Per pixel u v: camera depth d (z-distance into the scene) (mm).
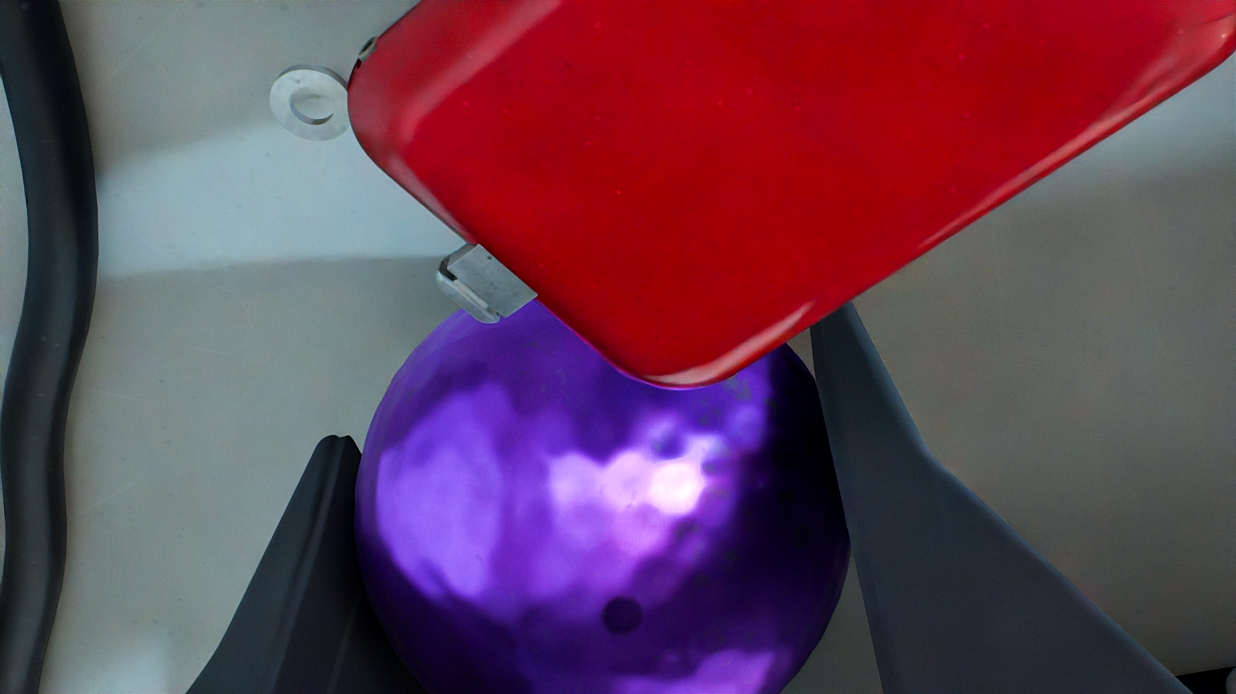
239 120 180
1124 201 174
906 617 135
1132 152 171
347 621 171
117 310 197
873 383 158
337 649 168
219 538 217
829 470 166
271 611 164
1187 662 211
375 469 166
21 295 198
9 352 203
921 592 137
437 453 160
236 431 206
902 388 191
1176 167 171
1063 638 128
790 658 166
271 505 213
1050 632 129
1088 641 127
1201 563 201
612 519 154
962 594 135
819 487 164
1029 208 176
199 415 205
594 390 157
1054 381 188
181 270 193
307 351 198
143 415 206
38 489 207
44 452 204
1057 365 187
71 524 219
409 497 161
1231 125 168
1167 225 175
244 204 187
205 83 178
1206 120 168
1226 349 184
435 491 159
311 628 165
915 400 192
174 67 178
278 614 163
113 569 223
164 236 190
